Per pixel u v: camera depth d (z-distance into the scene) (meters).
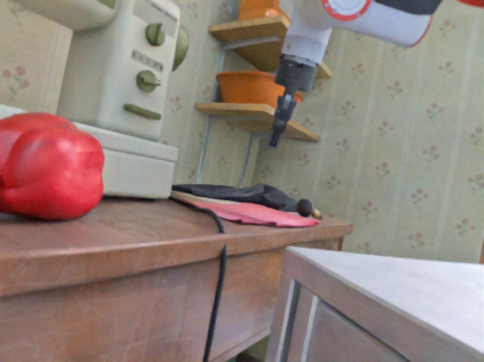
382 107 1.045
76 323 0.188
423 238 0.949
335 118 1.127
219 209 0.440
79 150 0.205
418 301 0.133
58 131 0.198
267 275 0.388
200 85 0.961
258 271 0.368
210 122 1.011
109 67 0.374
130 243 0.200
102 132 0.344
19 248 0.150
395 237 0.991
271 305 0.412
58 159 0.190
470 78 0.914
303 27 0.571
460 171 0.911
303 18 0.563
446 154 0.935
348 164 1.088
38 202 0.189
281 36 0.892
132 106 0.381
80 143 0.208
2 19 0.535
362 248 1.041
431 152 0.957
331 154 1.123
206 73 0.974
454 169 0.920
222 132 1.082
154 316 0.241
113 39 0.374
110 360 0.212
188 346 0.286
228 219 0.373
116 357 0.216
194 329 0.290
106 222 0.246
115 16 0.375
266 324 0.408
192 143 0.971
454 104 0.933
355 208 1.063
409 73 1.008
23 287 0.148
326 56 1.166
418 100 0.988
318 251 0.206
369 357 0.130
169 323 0.256
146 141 0.394
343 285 0.150
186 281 0.265
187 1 0.867
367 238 1.035
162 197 0.431
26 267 0.148
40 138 0.186
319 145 1.150
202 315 0.296
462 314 0.124
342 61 1.131
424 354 0.106
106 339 0.207
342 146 1.105
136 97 0.402
